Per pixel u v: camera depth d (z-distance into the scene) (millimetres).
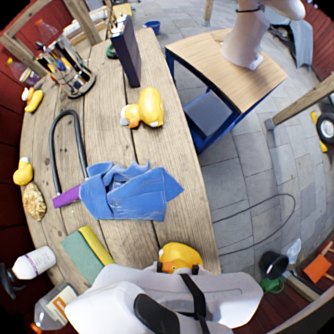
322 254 753
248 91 361
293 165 1120
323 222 1030
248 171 1126
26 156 271
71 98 281
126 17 132
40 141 273
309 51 785
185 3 1464
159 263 181
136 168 235
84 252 203
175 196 252
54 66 149
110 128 269
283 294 703
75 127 255
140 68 269
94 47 301
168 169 259
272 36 1349
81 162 245
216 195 1114
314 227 1036
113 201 222
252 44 262
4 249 110
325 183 1083
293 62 1274
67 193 232
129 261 244
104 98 277
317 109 1183
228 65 371
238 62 359
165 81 277
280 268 848
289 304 497
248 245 1063
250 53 302
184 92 1201
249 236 1073
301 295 489
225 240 1076
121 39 136
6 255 107
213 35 391
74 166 264
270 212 1086
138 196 232
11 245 149
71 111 262
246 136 1154
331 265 466
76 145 268
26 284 120
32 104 254
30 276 118
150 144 264
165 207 241
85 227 235
